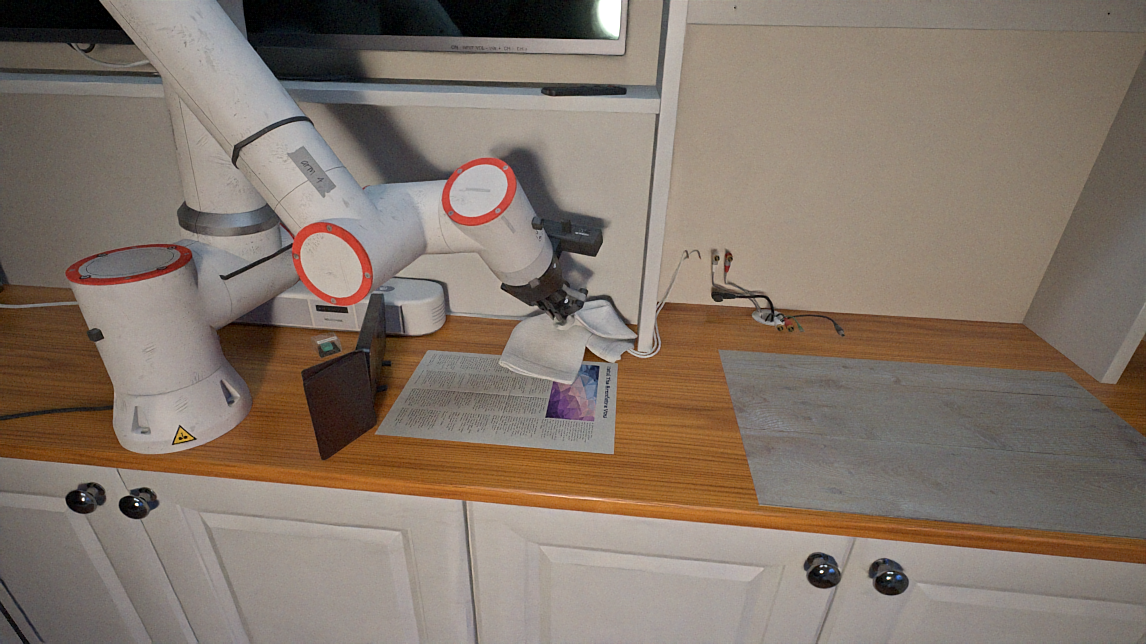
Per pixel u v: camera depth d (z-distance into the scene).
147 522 0.744
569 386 0.807
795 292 1.025
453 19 0.776
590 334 0.860
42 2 0.823
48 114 0.915
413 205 0.584
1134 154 0.806
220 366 0.705
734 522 0.611
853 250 0.978
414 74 0.920
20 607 0.876
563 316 0.828
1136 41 0.796
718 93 0.885
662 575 0.688
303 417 0.734
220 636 0.852
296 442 0.690
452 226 0.582
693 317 1.006
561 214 0.901
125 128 0.912
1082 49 0.808
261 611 0.812
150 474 0.700
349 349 0.888
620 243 0.913
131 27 0.460
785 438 0.711
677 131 0.918
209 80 0.467
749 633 0.732
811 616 0.692
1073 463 0.678
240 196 0.699
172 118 0.647
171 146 0.918
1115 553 0.575
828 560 0.643
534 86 0.842
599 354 0.862
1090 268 0.868
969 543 0.590
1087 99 0.836
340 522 0.708
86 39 0.840
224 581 0.801
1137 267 0.790
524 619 0.755
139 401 0.649
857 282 1.004
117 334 0.610
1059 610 0.646
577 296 0.746
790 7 0.807
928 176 0.909
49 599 0.856
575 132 0.840
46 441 0.684
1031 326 0.983
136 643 0.889
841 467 0.665
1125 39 0.797
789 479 0.646
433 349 0.892
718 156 0.929
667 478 0.646
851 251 0.979
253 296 0.741
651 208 0.787
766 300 1.038
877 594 0.663
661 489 0.630
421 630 0.799
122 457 0.666
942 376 0.845
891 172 0.912
